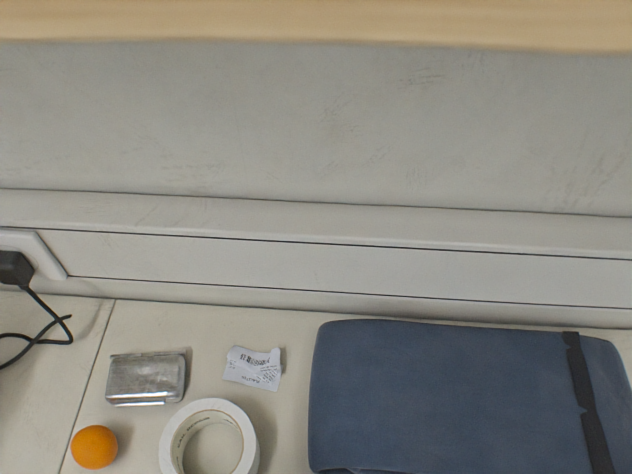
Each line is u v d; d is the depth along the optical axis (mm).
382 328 587
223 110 397
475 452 509
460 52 336
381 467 500
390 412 528
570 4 71
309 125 402
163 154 445
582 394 537
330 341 597
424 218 460
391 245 452
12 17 81
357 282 510
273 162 440
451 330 590
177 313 662
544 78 345
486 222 455
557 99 359
